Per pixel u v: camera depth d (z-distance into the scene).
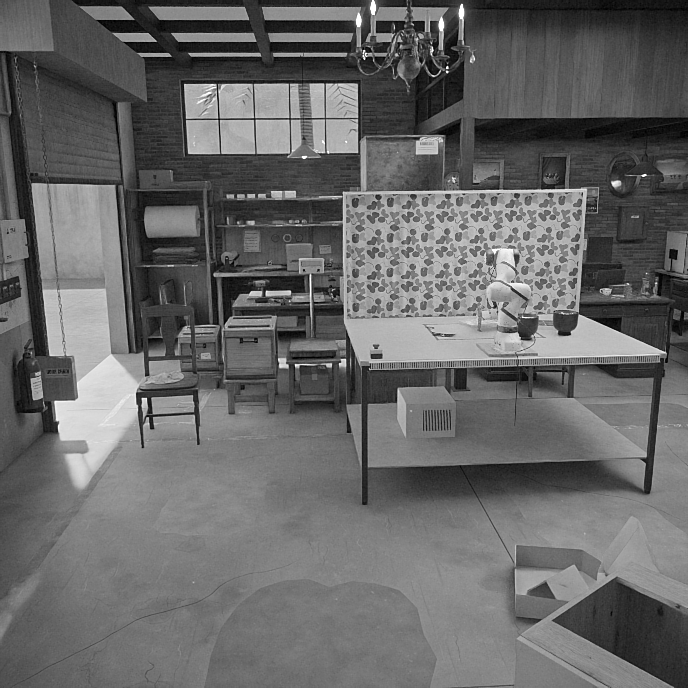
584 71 5.814
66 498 4.213
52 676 2.667
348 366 5.182
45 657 2.776
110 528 3.833
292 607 3.090
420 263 5.109
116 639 2.883
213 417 5.688
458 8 5.718
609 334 4.510
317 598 3.156
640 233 8.888
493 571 3.365
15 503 4.152
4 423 4.692
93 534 3.767
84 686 2.611
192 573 3.374
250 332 5.599
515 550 3.343
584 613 1.753
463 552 3.543
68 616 3.042
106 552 3.578
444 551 3.555
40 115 5.280
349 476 4.494
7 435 4.734
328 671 2.678
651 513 3.943
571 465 4.635
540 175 8.731
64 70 5.426
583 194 5.055
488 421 4.837
